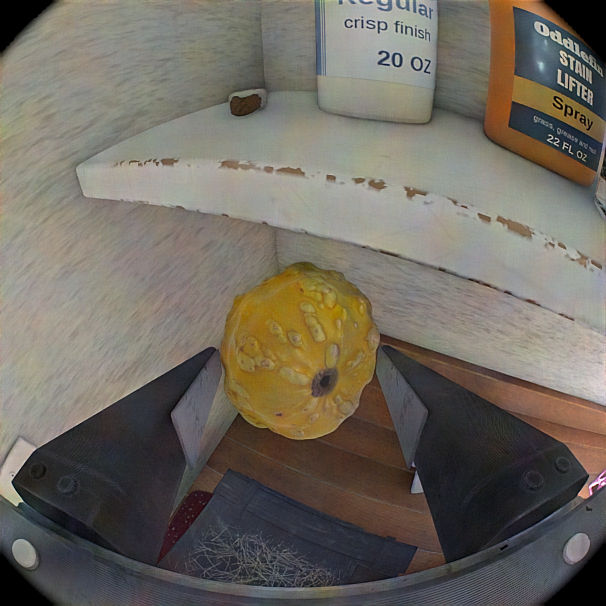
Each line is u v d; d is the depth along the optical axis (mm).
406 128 113
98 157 114
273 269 428
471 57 151
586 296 51
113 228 171
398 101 109
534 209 61
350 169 70
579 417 308
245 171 78
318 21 96
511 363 351
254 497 262
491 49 81
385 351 108
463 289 321
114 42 98
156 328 242
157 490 51
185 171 87
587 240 52
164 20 117
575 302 54
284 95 211
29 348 126
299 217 81
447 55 162
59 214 127
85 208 144
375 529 291
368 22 81
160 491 52
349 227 76
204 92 193
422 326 390
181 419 70
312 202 76
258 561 210
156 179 95
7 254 99
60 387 154
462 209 59
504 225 55
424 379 81
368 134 99
